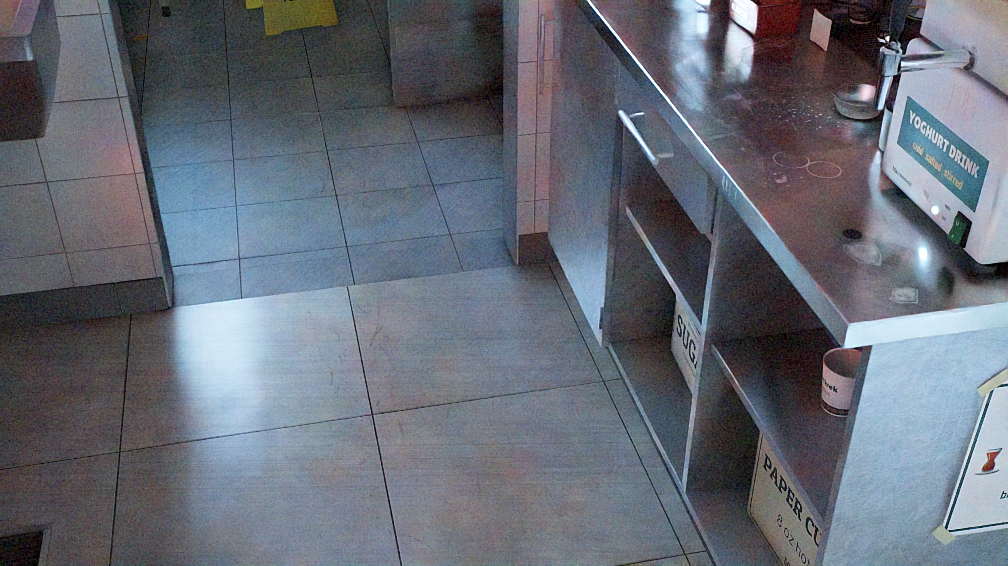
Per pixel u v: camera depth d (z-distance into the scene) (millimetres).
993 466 1606
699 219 1905
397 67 3864
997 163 1404
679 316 2509
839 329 1416
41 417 2604
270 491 2407
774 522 2068
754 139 1801
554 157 2849
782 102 1914
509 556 2259
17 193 2696
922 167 1565
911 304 1426
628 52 2098
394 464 2476
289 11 4504
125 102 2631
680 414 2419
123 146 2689
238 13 4699
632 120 2194
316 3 4538
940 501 1630
